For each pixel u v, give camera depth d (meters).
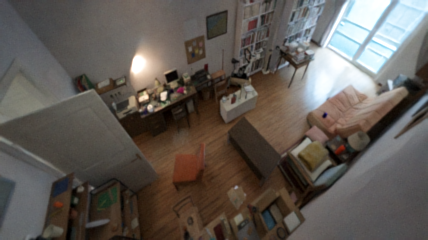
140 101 3.536
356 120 3.107
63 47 2.527
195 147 3.746
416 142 1.224
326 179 2.473
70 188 1.761
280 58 4.779
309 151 2.800
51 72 2.365
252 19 3.875
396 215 0.646
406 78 3.832
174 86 3.890
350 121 3.269
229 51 4.487
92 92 1.593
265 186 3.190
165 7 2.958
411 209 0.608
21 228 1.372
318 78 5.038
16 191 1.423
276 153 3.123
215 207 2.997
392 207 0.717
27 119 1.434
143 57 3.298
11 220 1.320
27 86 1.981
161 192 3.183
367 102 3.858
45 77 2.212
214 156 3.599
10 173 1.421
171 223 2.868
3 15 1.858
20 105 2.222
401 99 3.228
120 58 3.073
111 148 2.171
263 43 4.632
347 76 5.053
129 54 3.117
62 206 1.656
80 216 1.834
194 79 4.144
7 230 1.274
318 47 6.076
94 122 1.805
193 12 3.290
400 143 1.555
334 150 3.002
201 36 3.706
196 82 4.071
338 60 5.558
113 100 3.516
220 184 3.238
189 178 2.840
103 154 2.159
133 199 2.946
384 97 3.365
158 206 3.037
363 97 3.988
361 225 0.787
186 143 3.816
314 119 3.750
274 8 4.050
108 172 2.427
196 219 2.498
